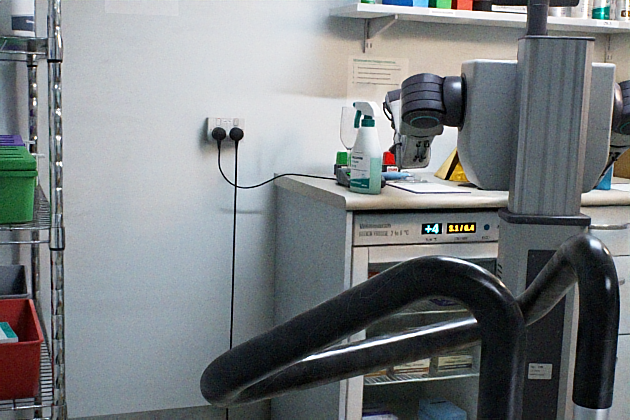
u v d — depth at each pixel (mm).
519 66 1728
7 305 2061
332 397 2359
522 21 2710
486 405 578
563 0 1913
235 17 2645
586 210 2490
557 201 1720
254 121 2715
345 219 2243
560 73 1682
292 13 2703
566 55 1677
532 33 1840
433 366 2613
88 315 2633
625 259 2564
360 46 2796
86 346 2646
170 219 2673
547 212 1723
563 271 719
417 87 1870
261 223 2775
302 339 587
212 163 2691
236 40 2657
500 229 1787
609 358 646
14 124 2477
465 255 2422
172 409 2768
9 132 2476
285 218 2697
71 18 2485
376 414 2599
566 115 1694
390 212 2353
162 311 2709
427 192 2338
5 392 1745
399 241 2346
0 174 1670
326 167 2821
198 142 2666
